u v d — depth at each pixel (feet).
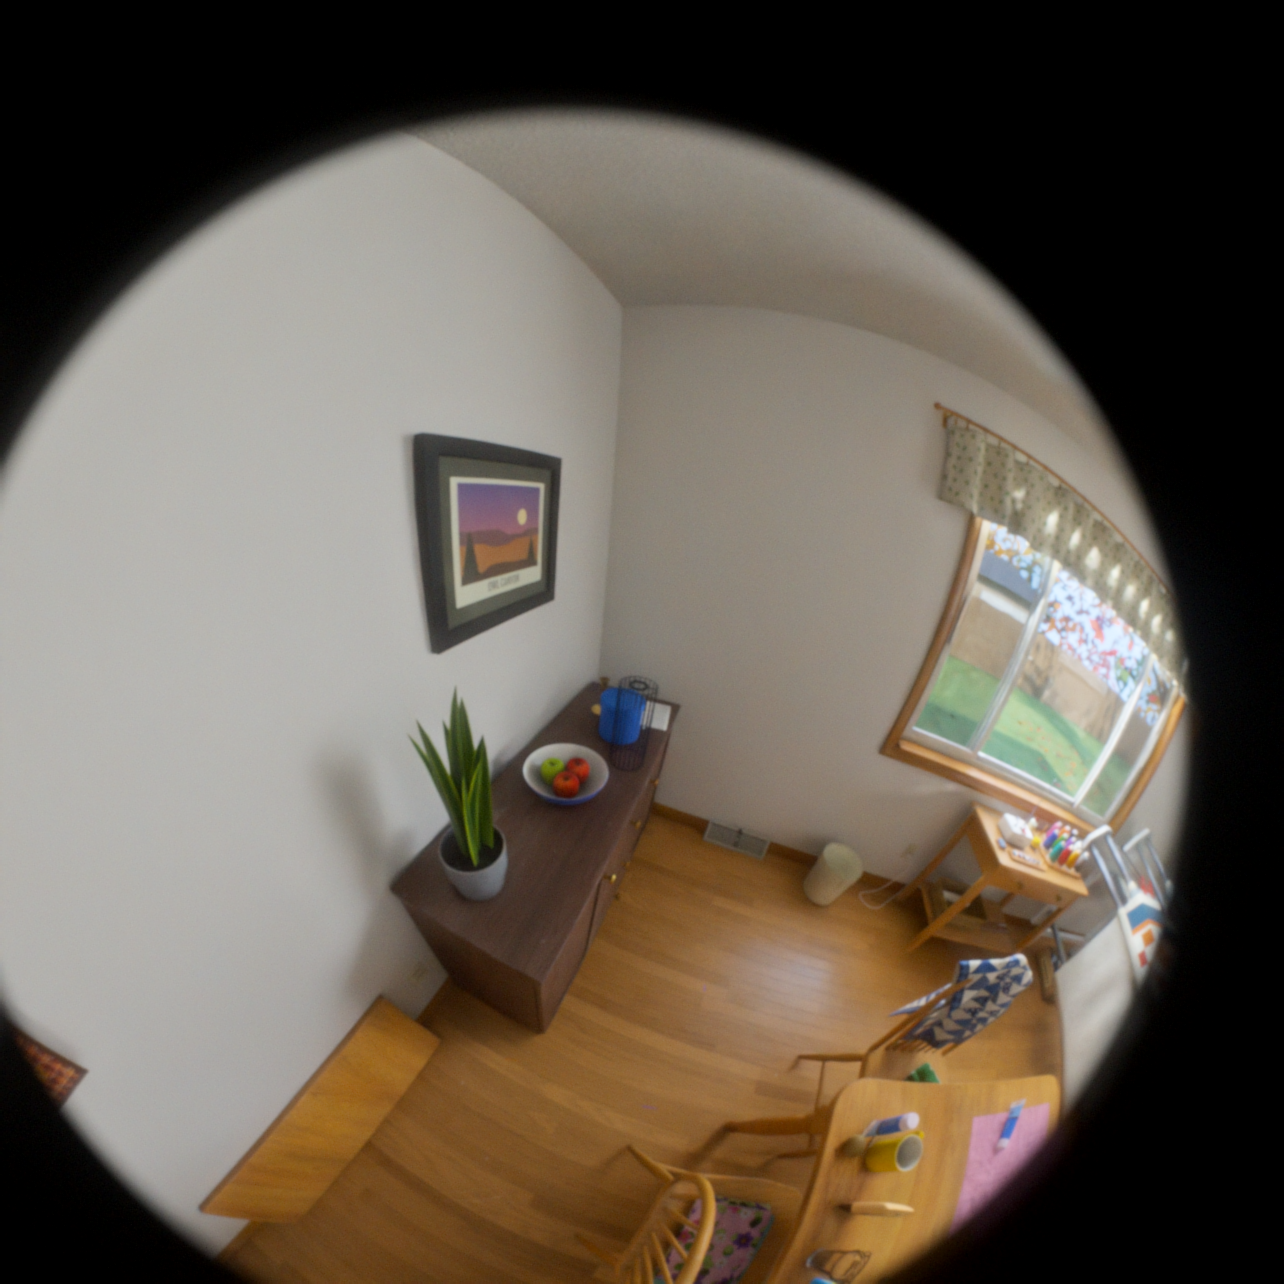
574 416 2.866
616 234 1.309
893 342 1.543
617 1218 1.814
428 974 3.533
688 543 4.174
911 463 2.314
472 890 2.368
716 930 4.857
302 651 1.536
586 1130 2.728
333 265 0.599
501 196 0.776
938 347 1.163
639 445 3.732
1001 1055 1.835
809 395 2.502
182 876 1.113
